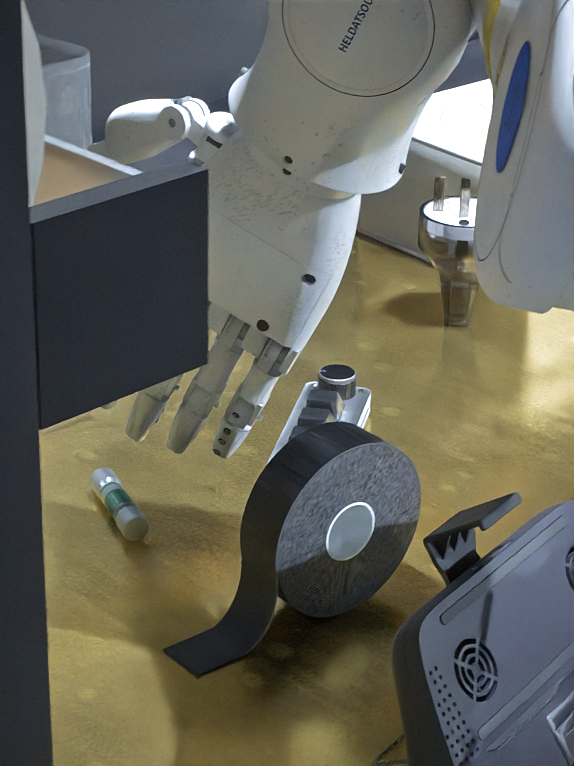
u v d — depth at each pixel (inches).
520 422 40.26
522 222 15.55
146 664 32.01
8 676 15.12
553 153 15.16
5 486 14.41
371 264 47.83
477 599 27.27
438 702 26.07
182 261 15.00
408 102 28.09
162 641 32.63
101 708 30.87
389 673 31.93
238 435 34.30
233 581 34.40
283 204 31.03
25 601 14.98
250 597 32.74
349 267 47.63
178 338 15.26
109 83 44.20
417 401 41.03
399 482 33.22
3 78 13.10
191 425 34.55
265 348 33.04
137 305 14.80
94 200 14.19
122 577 34.43
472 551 28.65
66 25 42.71
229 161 31.06
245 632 32.59
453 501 37.18
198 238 15.04
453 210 43.84
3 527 14.53
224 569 34.76
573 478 38.12
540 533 28.68
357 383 41.76
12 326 13.92
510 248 15.81
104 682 31.52
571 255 15.62
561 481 38.00
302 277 31.67
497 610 27.49
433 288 46.56
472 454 38.93
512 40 17.68
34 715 15.50
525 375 42.30
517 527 36.34
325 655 32.36
